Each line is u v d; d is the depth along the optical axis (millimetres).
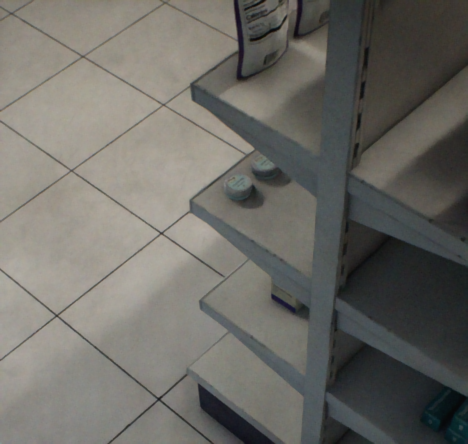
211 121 2843
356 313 1425
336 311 1479
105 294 2462
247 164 1628
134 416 2226
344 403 1655
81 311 2434
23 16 3256
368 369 1694
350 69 1082
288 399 2044
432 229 1163
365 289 1439
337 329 1532
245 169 1621
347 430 1982
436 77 1279
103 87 2984
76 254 2557
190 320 2387
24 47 3147
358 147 1193
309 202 1561
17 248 2588
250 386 2073
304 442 1889
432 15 1163
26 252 2576
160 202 2652
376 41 1094
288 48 1384
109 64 3054
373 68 1127
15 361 2353
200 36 3105
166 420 2212
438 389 1657
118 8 3240
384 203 1200
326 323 1507
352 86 1098
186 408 2227
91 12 3238
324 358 1590
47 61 3090
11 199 2708
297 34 1397
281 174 1606
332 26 1058
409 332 1384
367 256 1477
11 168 2788
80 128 2873
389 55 1139
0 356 2366
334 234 1325
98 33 3161
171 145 2793
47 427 2226
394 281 1444
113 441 2188
